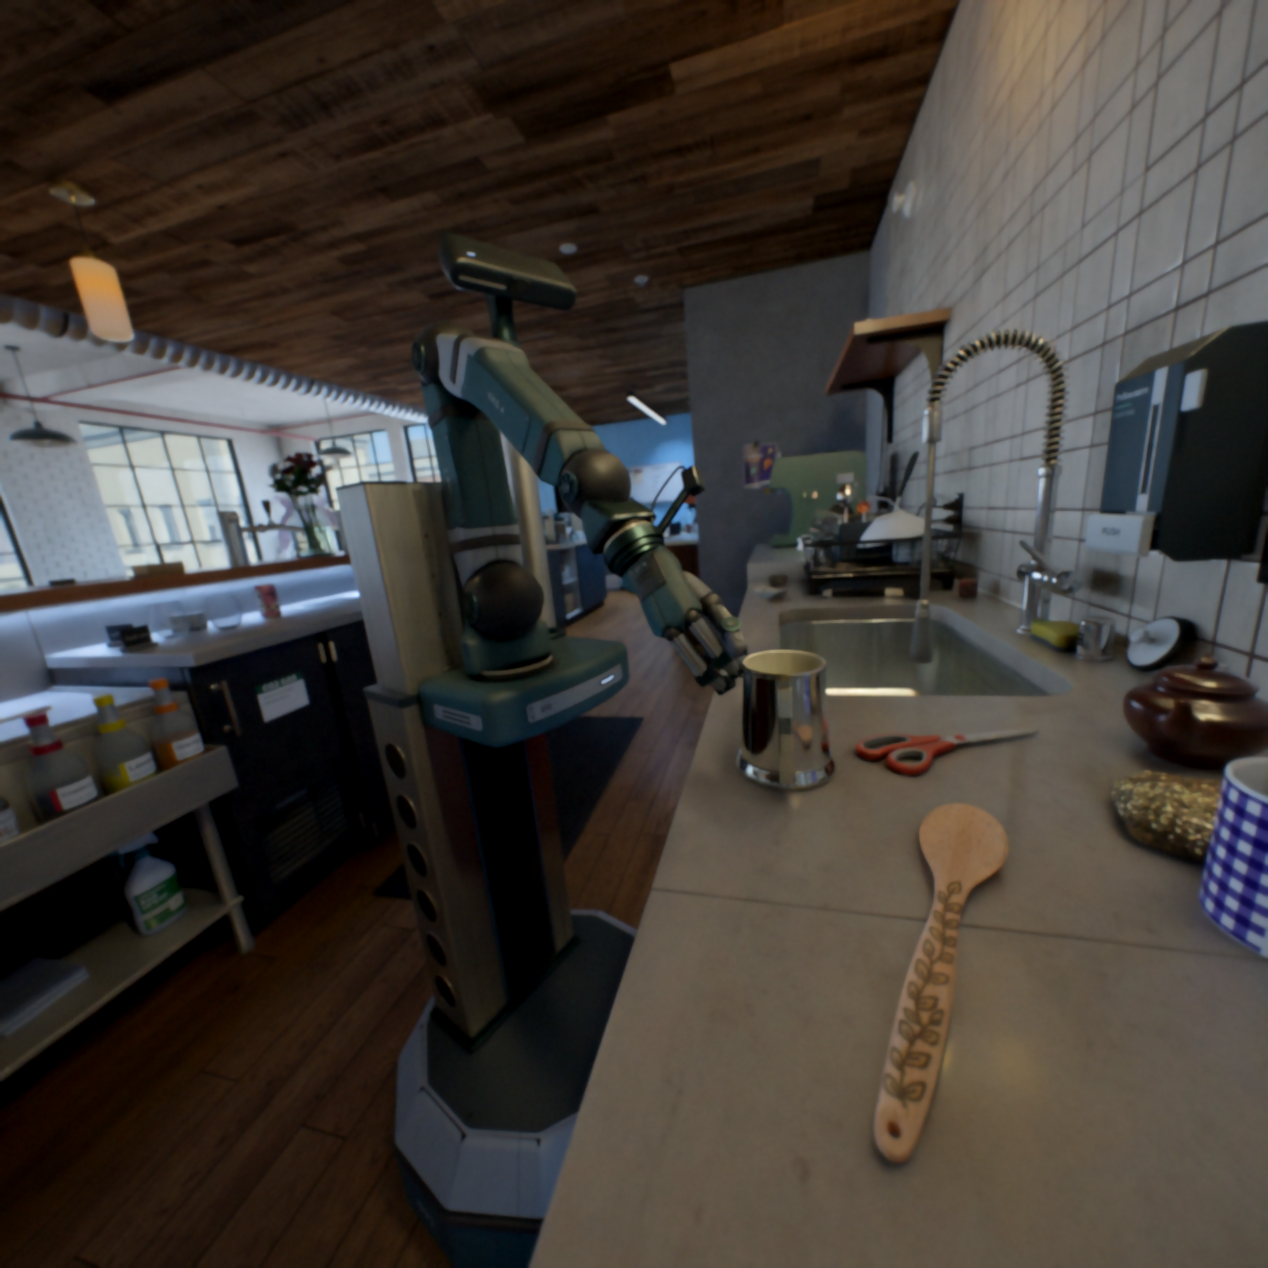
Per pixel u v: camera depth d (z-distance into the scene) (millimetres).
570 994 974
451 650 804
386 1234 851
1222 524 596
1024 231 1124
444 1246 769
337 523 2499
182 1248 855
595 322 3638
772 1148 225
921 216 1883
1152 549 718
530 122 1779
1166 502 604
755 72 1653
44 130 1645
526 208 2262
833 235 2722
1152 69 742
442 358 651
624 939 1090
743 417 3283
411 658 751
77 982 1191
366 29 1408
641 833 1867
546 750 983
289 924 1567
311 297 2910
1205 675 475
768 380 3193
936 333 1675
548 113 1747
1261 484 581
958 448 1550
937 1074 241
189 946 1513
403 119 1723
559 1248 200
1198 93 664
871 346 1814
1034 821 427
